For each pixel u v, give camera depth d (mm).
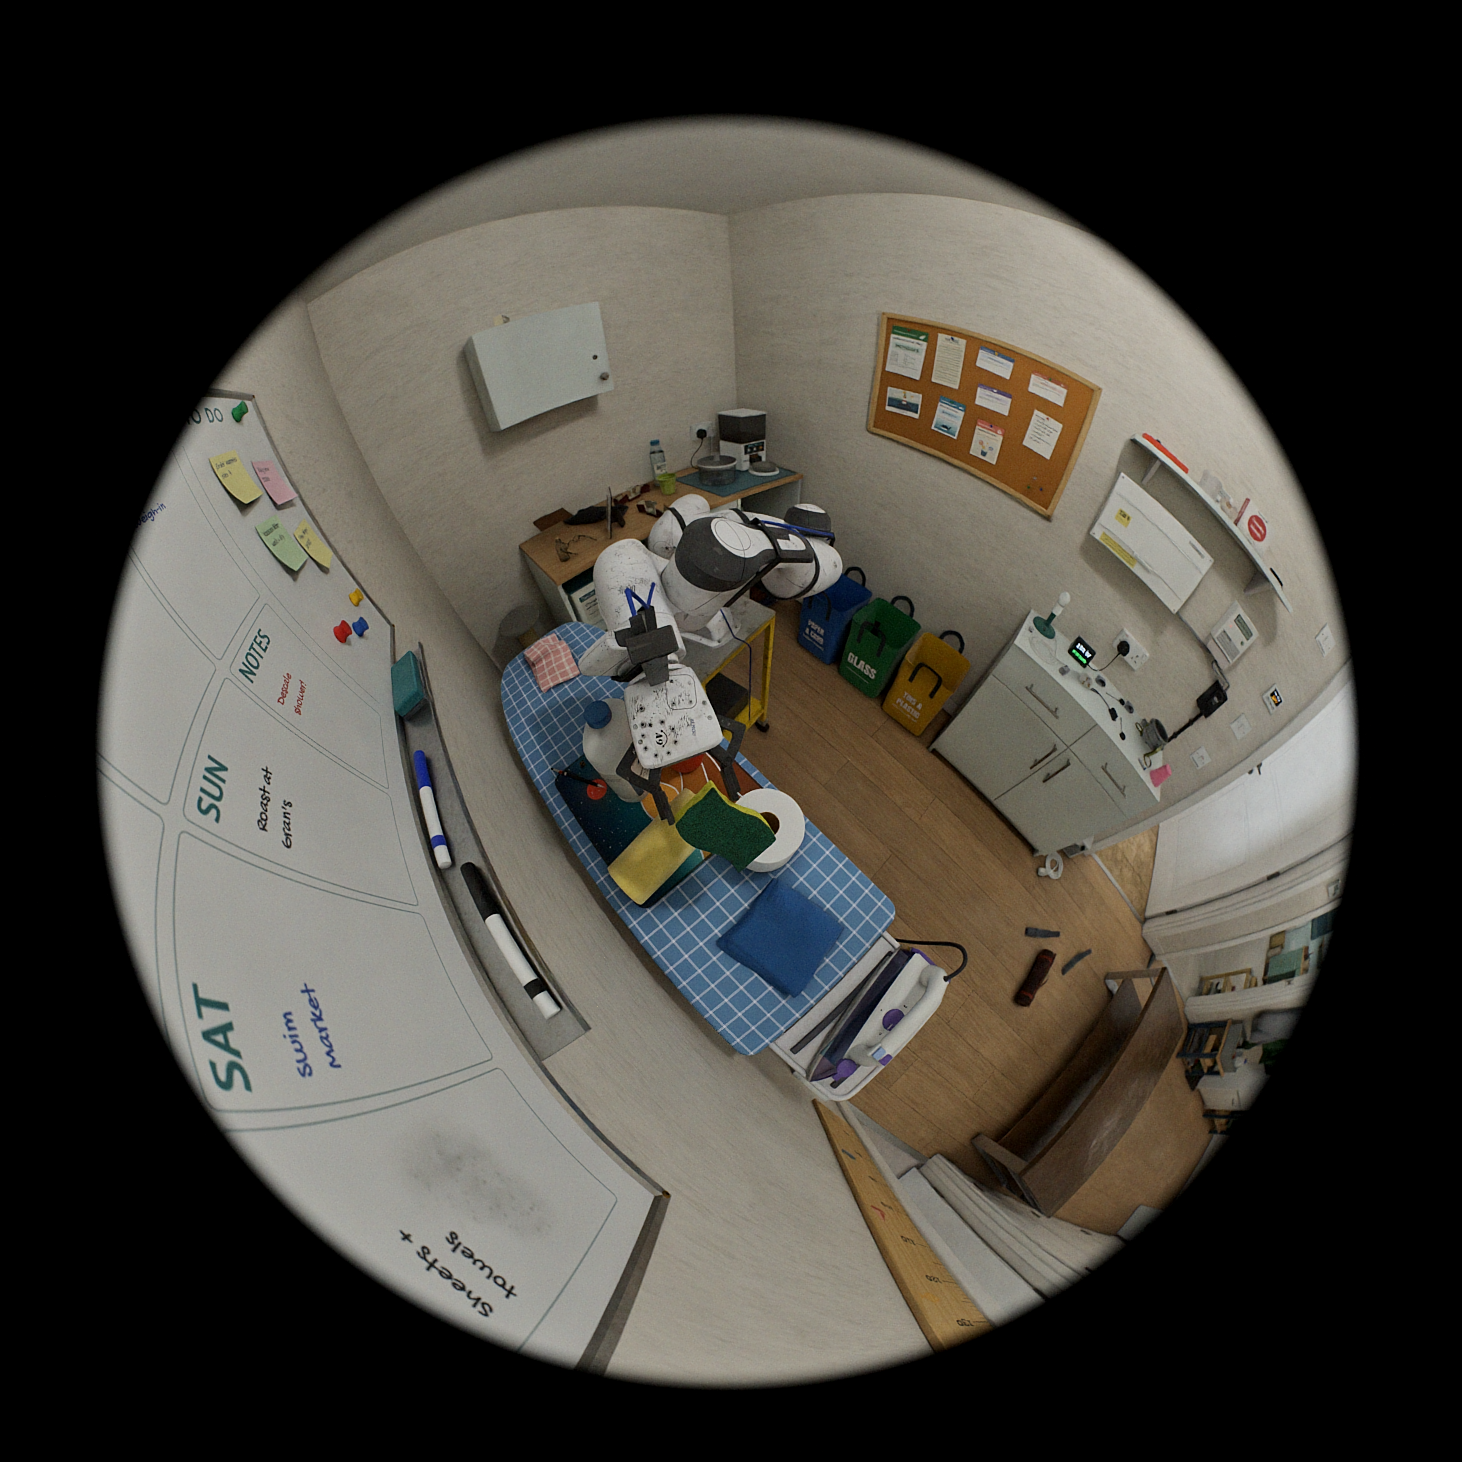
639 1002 431
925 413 801
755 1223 122
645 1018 400
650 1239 66
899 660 1653
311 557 182
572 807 671
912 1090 927
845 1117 598
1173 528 308
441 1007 133
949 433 797
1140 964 899
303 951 65
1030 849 1370
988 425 662
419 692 304
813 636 1855
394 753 264
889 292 444
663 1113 228
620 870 539
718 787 680
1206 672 423
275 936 52
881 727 1731
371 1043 69
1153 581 470
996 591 1118
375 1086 53
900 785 1582
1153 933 891
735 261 559
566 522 1265
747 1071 502
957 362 545
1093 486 512
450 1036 121
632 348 834
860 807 1545
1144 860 1194
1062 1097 603
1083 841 1189
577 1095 174
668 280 587
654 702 392
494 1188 52
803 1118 445
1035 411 489
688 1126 232
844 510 1452
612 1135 157
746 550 369
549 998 185
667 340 871
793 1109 462
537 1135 105
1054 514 707
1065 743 933
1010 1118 719
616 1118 179
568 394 763
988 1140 640
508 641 1560
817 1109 530
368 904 132
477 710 746
